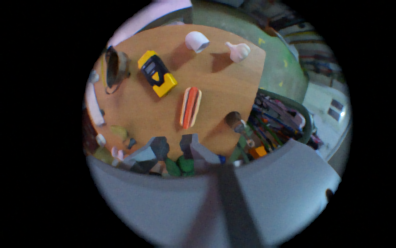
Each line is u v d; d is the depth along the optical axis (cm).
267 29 37.8
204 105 22.8
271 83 102.0
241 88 22.4
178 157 33.8
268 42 56.9
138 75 11.1
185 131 26.3
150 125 20.8
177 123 23.7
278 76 95.7
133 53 6.3
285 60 76.2
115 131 10.6
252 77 20.9
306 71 93.1
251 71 19.6
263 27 39.2
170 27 6.5
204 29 9.7
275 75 93.9
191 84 18.4
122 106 12.7
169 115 21.4
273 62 79.0
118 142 17.7
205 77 18.2
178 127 24.6
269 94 24.8
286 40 45.3
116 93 9.2
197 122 25.6
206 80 18.8
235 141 36.9
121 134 13.5
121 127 13.8
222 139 33.5
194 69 16.2
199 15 26.2
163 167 36.0
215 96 22.1
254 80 21.6
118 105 11.5
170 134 25.3
